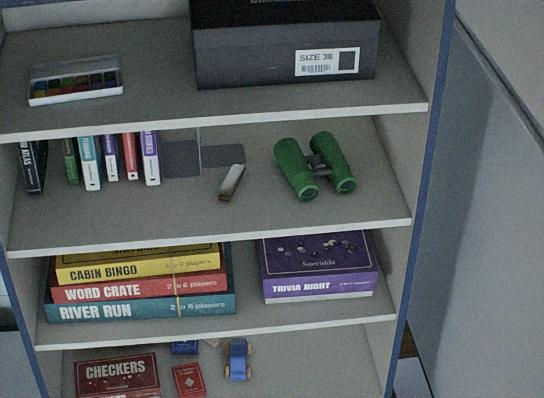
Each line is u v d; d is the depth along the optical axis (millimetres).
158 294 1647
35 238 1470
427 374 2115
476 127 1625
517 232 1468
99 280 1609
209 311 1685
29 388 1875
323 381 1909
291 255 1722
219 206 1548
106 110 1333
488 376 1667
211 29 1304
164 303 1656
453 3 1230
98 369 1867
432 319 2038
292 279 1676
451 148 1788
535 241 1391
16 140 1291
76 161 1568
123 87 1388
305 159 1596
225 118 1326
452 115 1760
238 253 1839
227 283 1683
